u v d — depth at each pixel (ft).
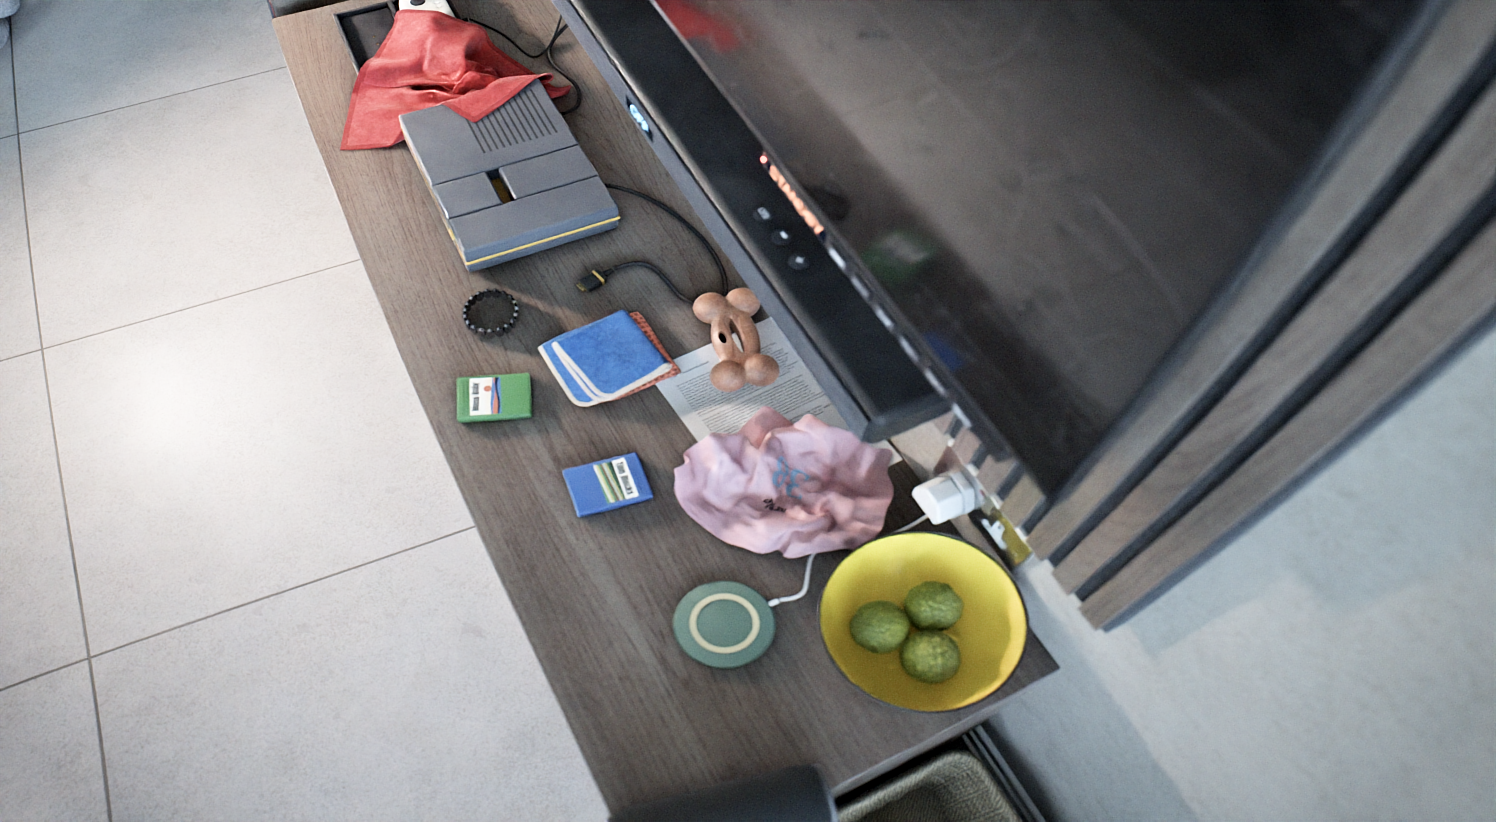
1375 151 1.683
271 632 4.788
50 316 6.061
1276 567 2.323
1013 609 3.425
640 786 3.104
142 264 6.407
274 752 4.378
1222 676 2.625
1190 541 2.424
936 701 3.237
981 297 2.429
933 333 2.694
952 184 2.391
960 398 2.681
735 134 3.878
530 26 5.895
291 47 5.673
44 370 5.785
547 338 4.412
